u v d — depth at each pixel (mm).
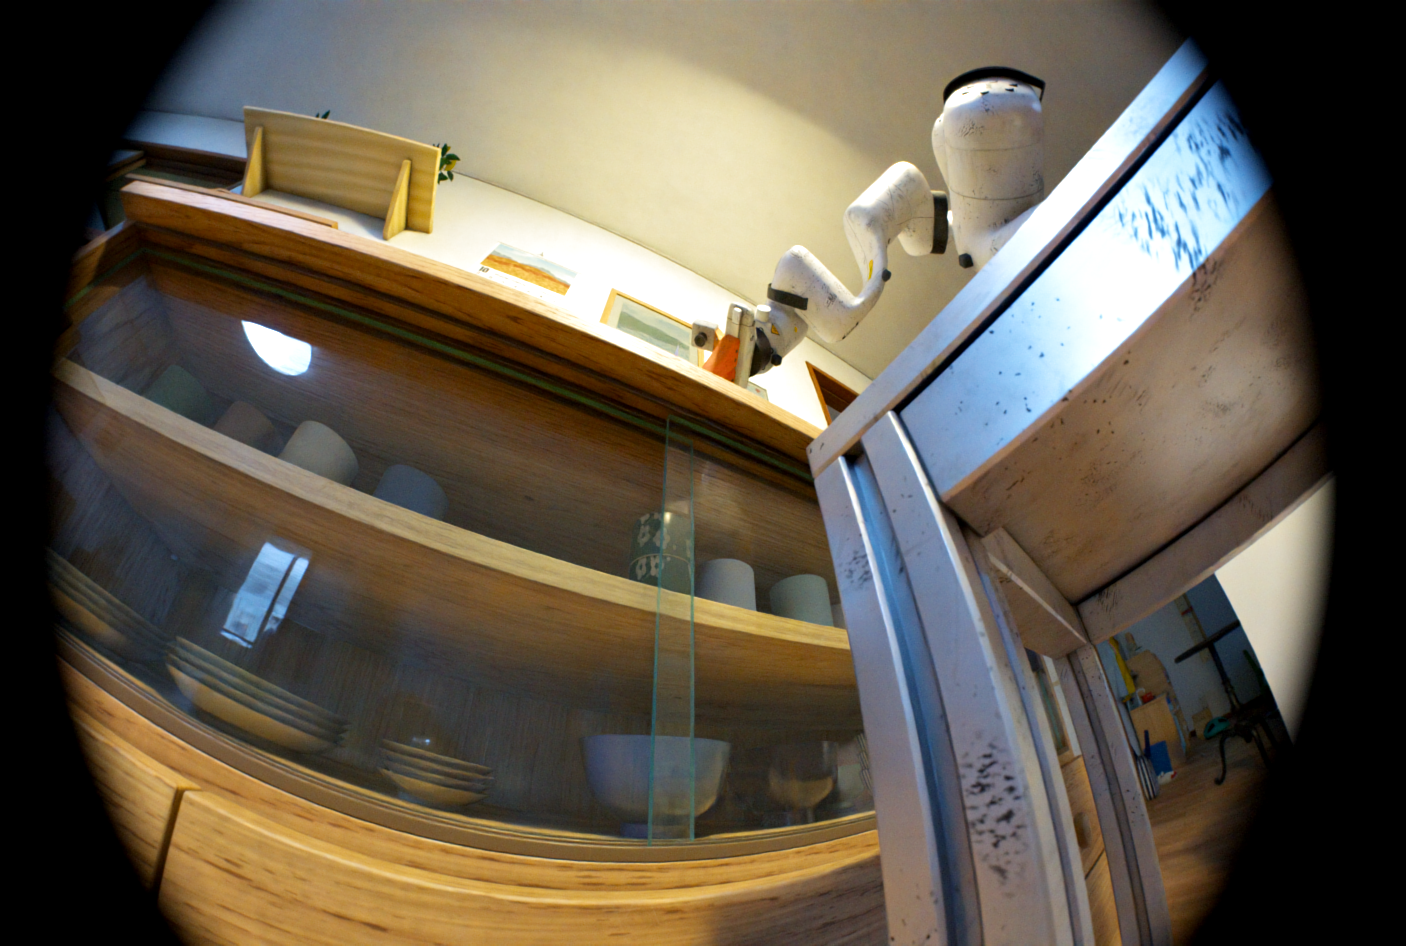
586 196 1440
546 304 271
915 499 101
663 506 267
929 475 101
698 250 1626
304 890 61
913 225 504
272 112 571
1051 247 75
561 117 1199
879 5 849
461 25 883
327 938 57
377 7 744
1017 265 84
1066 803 59
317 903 61
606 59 1053
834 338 506
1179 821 711
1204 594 2078
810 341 1899
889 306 1768
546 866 117
